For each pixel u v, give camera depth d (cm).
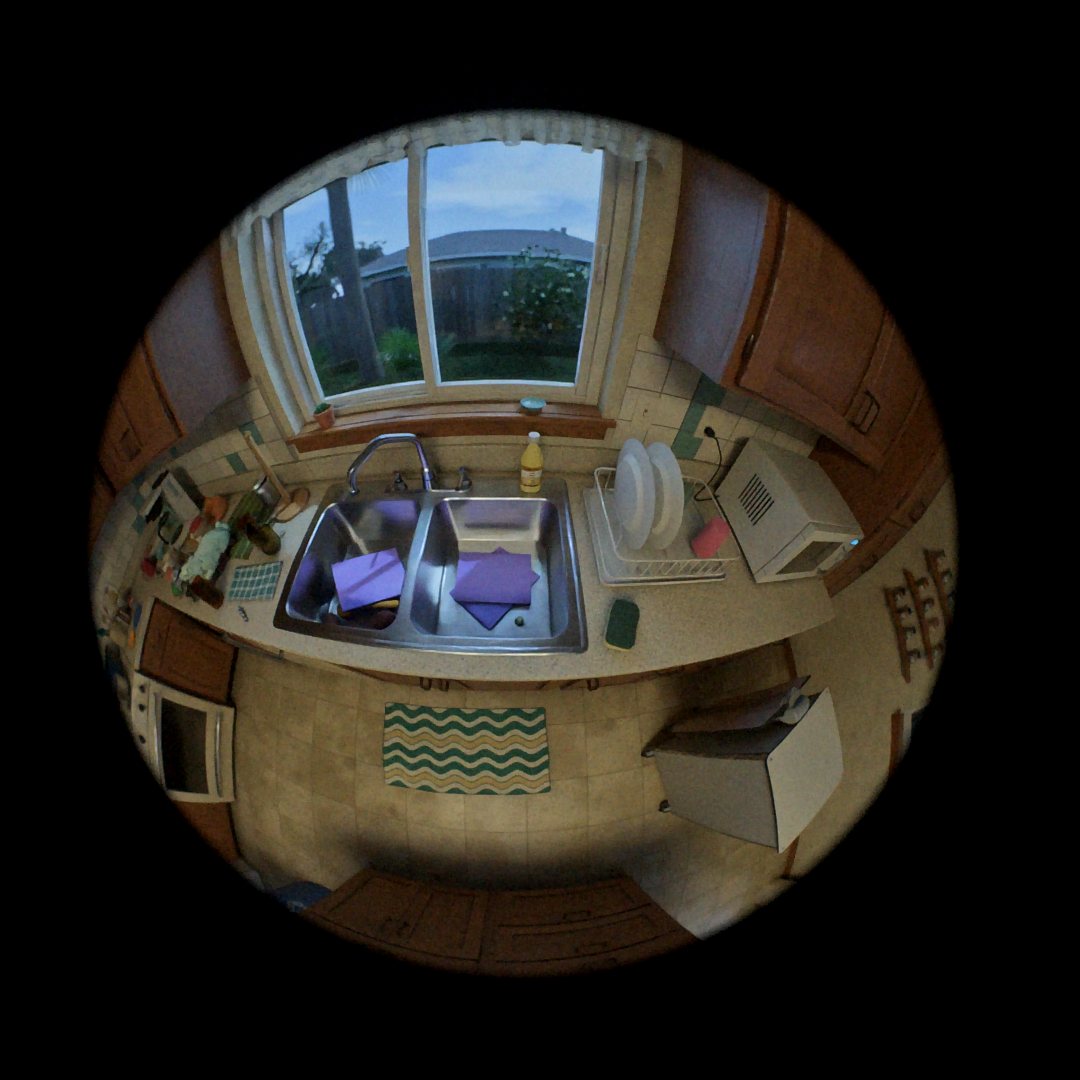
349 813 77.1
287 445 69.8
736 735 66.5
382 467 81.7
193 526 54.0
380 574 79.1
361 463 54.5
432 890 47.4
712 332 29.9
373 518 83.4
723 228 14.1
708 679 129.4
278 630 51.6
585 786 99.3
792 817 21.8
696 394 61.1
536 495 80.1
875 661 51.0
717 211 12.1
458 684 91.9
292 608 57.7
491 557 87.1
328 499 77.6
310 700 112.1
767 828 26.0
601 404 71.3
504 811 91.0
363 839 68.6
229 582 56.8
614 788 97.6
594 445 79.9
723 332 27.4
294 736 96.6
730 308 23.6
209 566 52.2
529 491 79.9
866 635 63.5
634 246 32.1
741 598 62.3
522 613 78.9
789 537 50.7
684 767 76.1
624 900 37.4
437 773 100.5
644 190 17.7
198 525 55.7
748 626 57.3
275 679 114.0
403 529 88.3
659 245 29.6
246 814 46.6
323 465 77.8
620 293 45.7
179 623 63.9
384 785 92.3
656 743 110.6
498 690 113.8
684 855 63.6
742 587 64.4
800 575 62.6
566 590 63.4
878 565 61.1
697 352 35.6
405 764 101.1
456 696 125.6
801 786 27.8
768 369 26.1
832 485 56.3
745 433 69.0
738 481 71.1
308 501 77.4
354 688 121.4
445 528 85.9
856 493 47.3
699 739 84.8
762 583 65.1
